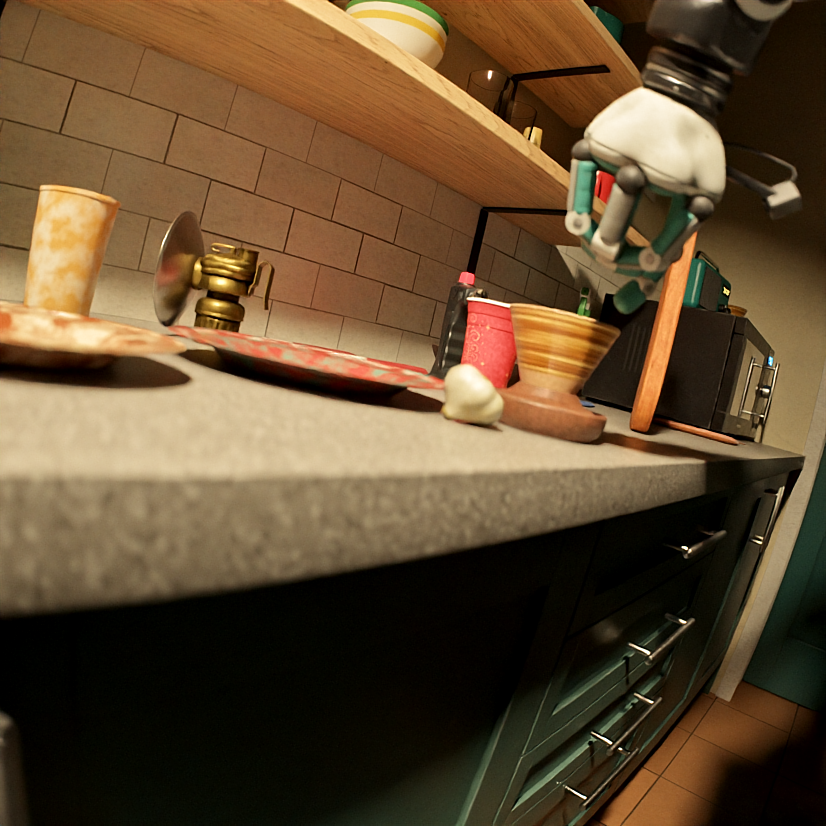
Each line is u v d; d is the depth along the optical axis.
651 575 0.667
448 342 0.756
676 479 0.495
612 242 0.363
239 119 0.758
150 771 0.221
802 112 1.674
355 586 0.278
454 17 0.951
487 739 0.468
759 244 1.807
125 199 0.678
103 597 0.143
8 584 0.122
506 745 0.484
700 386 1.322
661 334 0.693
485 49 1.054
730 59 0.288
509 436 0.397
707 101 0.307
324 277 0.945
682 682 1.226
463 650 0.389
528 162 0.837
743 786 1.269
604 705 0.698
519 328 0.466
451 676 0.388
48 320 0.332
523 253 1.326
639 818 1.131
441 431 0.346
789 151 1.718
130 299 0.722
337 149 0.893
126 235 0.693
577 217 0.392
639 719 0.733
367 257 0.999
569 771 0.687
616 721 0.788
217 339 0.471
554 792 0.671
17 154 0.560
